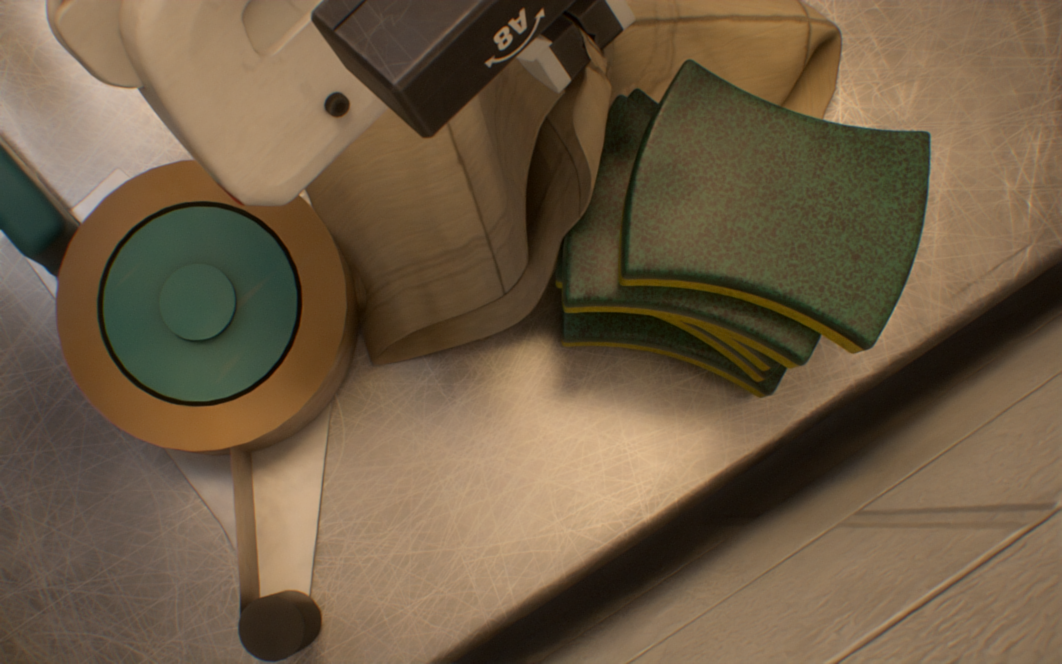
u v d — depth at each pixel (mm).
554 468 678
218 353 628
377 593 673
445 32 356
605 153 553
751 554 586
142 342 628
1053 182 692
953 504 398
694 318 557
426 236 668
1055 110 695
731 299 549
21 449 678
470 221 665
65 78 694
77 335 628
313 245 632
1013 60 697
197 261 631
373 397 681
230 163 423
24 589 672
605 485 678
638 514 677
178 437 625
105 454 678
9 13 696
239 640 670
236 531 623
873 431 766
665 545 918
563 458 679
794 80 673
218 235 632
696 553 737
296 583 669
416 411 680
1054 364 547
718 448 679
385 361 680
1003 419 494
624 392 682
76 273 631
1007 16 699
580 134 496
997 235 689
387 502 676
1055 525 295
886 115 694
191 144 417
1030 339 697
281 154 430
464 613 672
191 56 400
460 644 671
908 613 305
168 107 407
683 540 867
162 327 629
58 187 689
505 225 646
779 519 645
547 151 562
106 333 638
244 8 402
